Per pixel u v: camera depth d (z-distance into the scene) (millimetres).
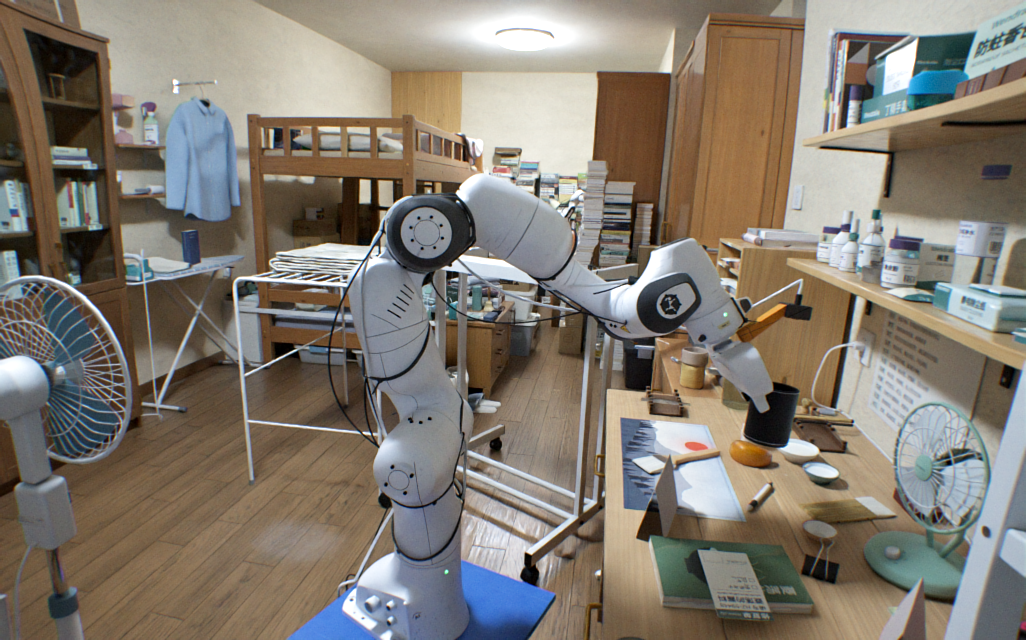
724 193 3309
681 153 4116
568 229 879
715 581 821
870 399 1406
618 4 4119
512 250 856
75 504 2276
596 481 2252
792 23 3008
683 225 3611
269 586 1896
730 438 1367
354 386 3821
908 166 1279
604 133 4938
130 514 2244
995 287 764
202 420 3193
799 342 1599
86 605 1725
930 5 1214
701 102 3226
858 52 1195
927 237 1185
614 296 996
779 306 974
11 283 1083
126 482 2485
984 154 997
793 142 3176
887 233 1381
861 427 1454
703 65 3208
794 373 1622
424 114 7029
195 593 1831
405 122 3659
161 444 2875
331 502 2424
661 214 5013
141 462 2676
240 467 2688
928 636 730
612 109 4880
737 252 1884
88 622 1658
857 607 788
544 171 7000
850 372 1553
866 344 1446
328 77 5477
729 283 1757
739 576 832
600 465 2232
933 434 812
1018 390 364
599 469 2233
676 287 906
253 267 4555
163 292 3615
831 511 1036
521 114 6886
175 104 3541
